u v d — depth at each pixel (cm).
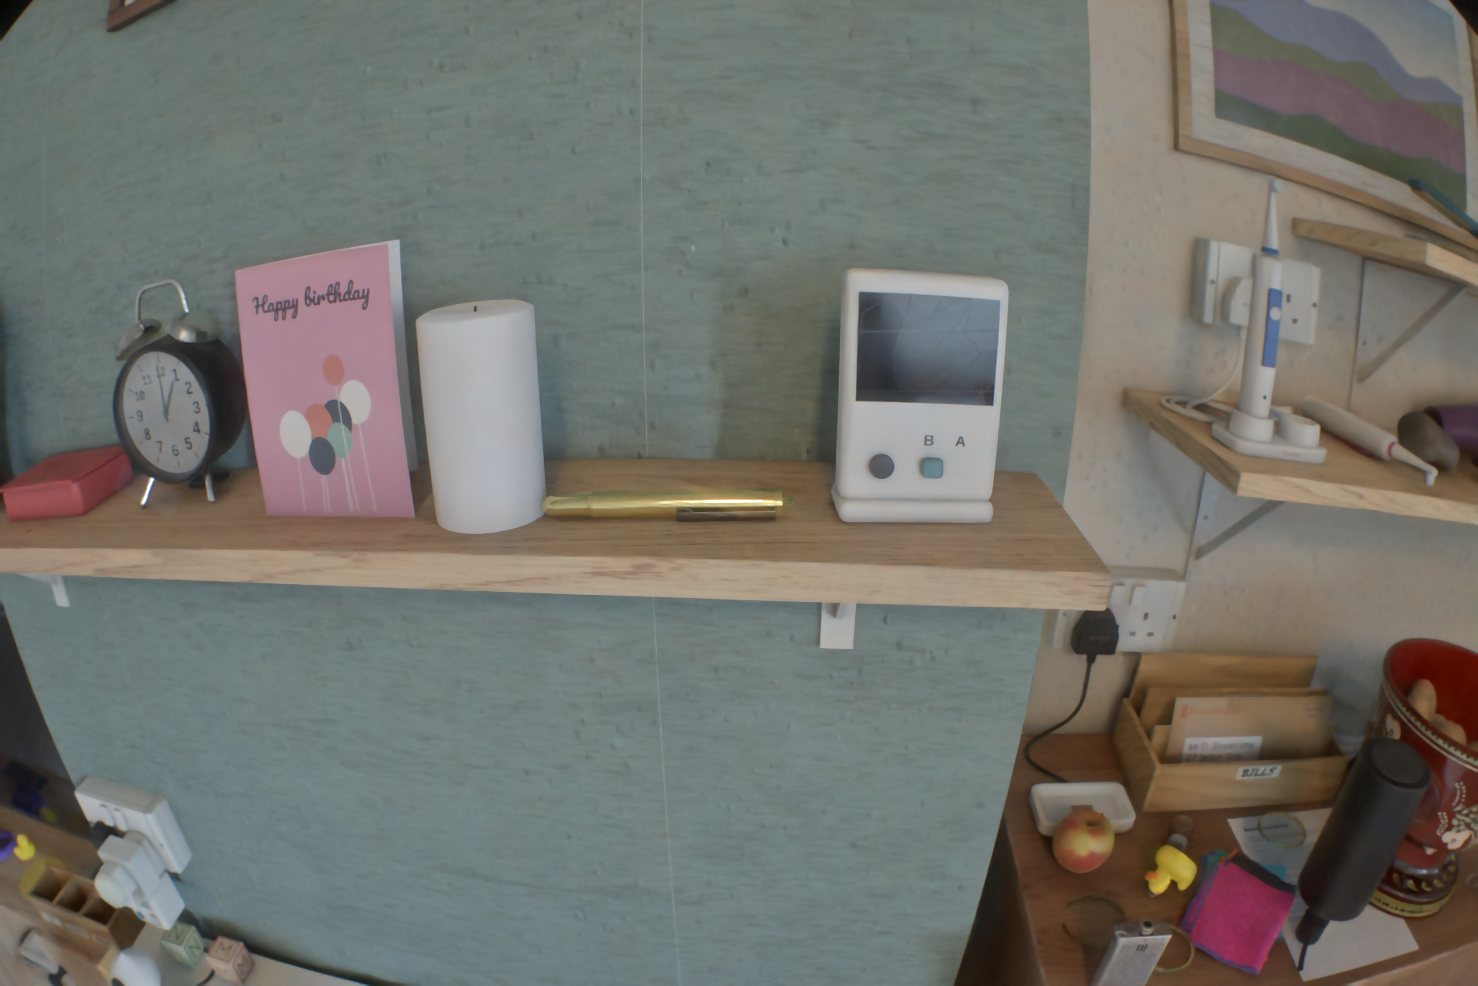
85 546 40.6
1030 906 68.2
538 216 45.1
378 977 79.5
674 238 45.4
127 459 50.8
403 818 67.1
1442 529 77.8
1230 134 61.8
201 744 66.2
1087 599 37.3
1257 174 63.7
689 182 43.8
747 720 59.6
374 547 39.3
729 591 38.4
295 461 42.1
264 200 44.5
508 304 39.8
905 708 58.3
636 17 39.2
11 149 40.5
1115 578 81.3
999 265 44.6
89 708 66.4
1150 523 81.8
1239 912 61.6
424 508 44.1
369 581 39.5
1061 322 45.7
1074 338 46.1
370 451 41.4
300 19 38.5
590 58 40.5
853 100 40.9
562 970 74.7
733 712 59.3
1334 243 58.9
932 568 37.2
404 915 73.4
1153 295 71.2
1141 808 78.3
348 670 60.5
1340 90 56.5
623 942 71.8
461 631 58.0
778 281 46.1
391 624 58.2
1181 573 84.0
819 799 62.4
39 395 51.2
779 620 55.8
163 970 73.0
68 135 40.8
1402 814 47.4
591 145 43.0
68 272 46.3
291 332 38.7
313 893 73.8
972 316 37.2
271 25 38.5
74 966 84.4
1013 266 44.5
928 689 57.5
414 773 64.5
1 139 39.9
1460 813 50.6
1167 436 65.8
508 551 38.7
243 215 44.9
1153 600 82.1
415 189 44.4
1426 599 82.3
